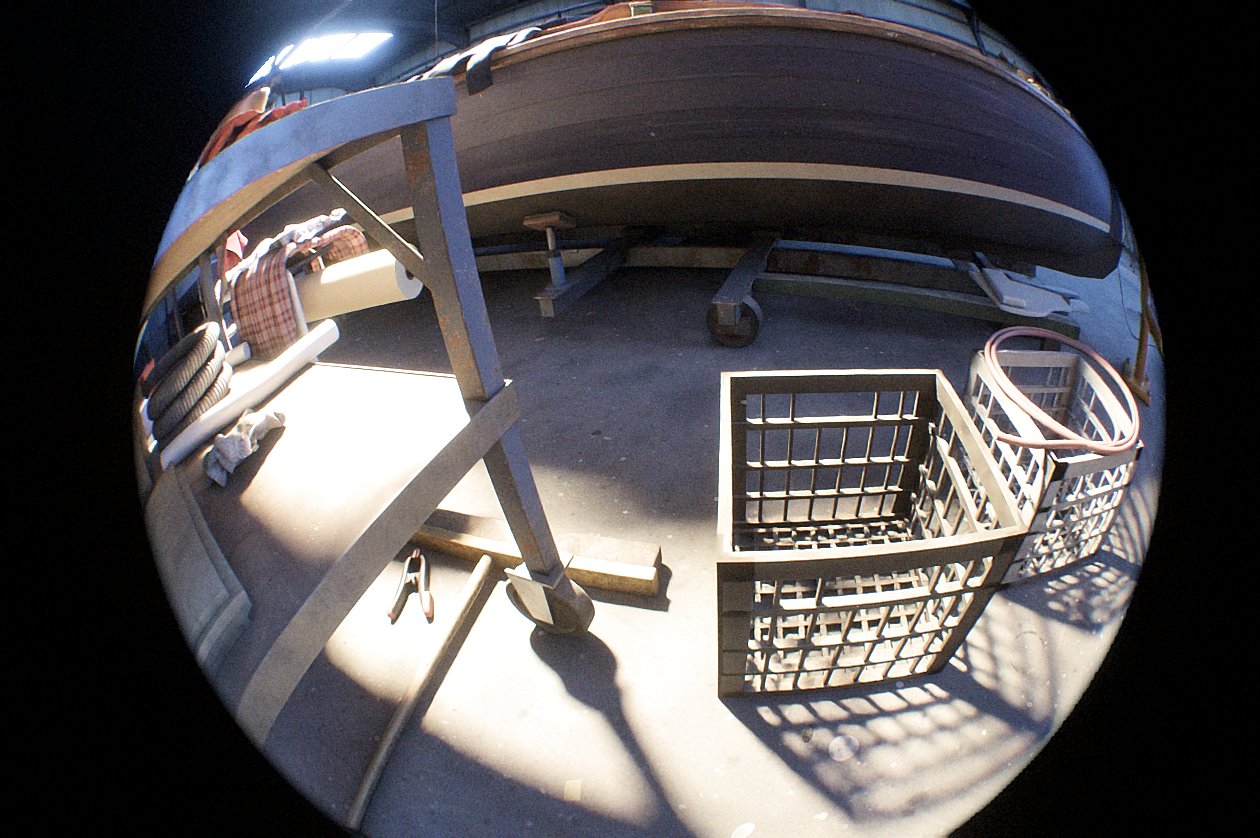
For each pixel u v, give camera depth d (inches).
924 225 51.58
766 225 73.87
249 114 7.36
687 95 35.92
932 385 26.44
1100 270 49.06
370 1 192.25
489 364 18.90
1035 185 37.81
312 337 25.95
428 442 17.16
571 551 32.35
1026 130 31.02
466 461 17.90
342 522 13.77
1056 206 40.55
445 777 19.60
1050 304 46.14
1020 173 36.56
